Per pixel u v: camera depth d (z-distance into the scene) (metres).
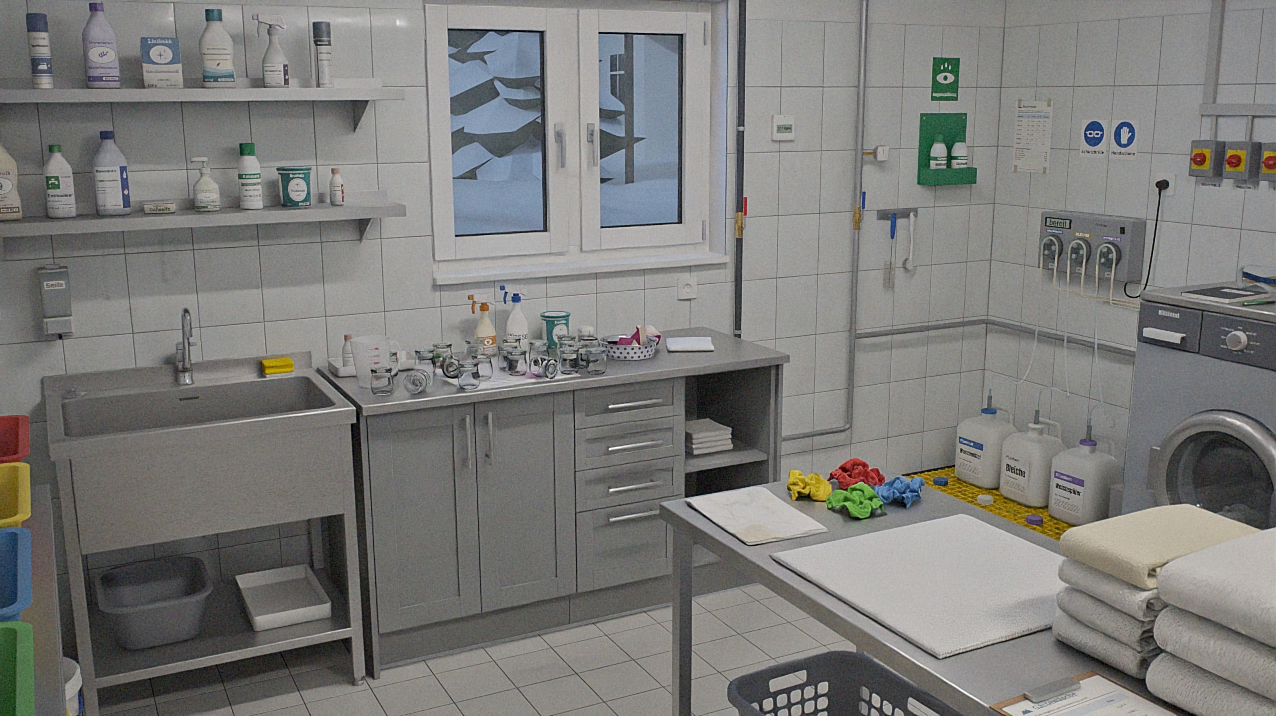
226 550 3.949
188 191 3.683
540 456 3.798
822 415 4.996
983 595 2.132
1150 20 4.391
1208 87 4.180
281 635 3.535
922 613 2.060
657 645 3.899
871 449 5.155
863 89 4.695
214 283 3.770
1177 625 1.719
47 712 1.402
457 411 3.629
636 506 3.992
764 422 4.239
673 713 2.761
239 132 3.717
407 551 3.650
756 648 3.873
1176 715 1.721
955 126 5.020
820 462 5.039
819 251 4.827
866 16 4.635
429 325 4.126
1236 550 1.769
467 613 3.777
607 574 3.990
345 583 3.921
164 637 3.466
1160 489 3.538
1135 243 4.488
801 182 4.723
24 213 3.480
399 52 3.898
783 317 4.807
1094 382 4.807
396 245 4.018
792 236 4.752
